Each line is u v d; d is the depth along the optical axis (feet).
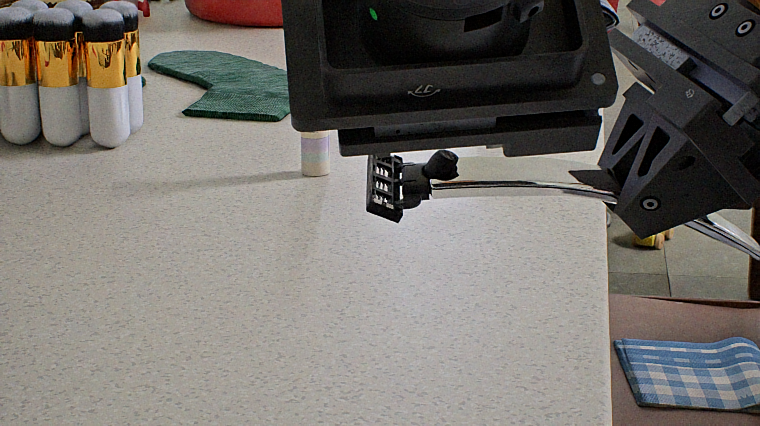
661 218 1.810
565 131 1.568
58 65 3.350
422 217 2.928
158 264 2.672
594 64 1.535
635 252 9.982
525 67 1.476
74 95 3.395
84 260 2.694
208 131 3.580
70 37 3.353
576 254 2.714
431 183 1.830
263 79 4.035
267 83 3.993
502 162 1.856
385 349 2.295
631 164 1.892
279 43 4.616
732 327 5.169
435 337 2.340
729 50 1.742
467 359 2.256
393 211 1.809
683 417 4.452
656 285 9.378
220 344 2.317
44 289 2.553
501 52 1.489
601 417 2.062
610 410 2.097
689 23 1.835
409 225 2.880
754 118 1.700
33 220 2.921
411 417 2.064
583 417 2.062
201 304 2.481
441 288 2.549
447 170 1.835
